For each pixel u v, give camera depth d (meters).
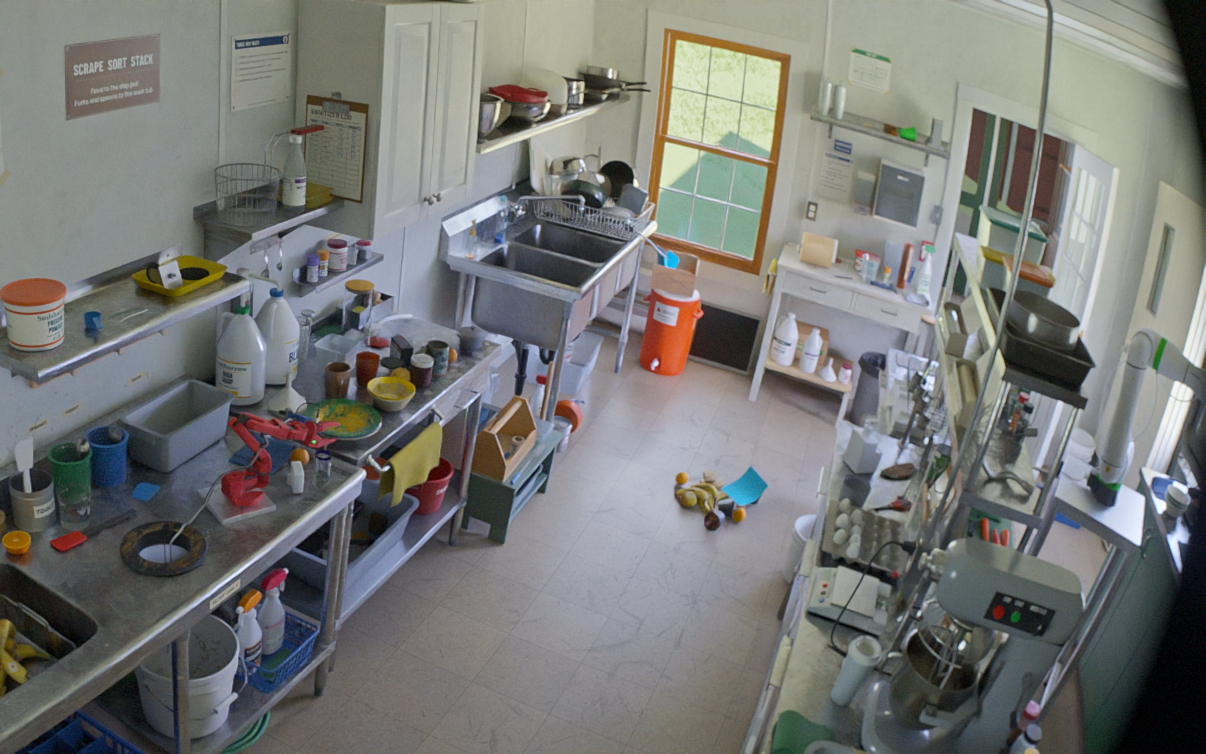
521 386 4.337
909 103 4.012
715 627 3.045
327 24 2.799
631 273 4.750
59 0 2.104
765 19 4.487
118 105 2.357
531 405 4.535
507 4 4.128
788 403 4.721
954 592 1.251
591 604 3.251
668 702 2.714
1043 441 3.221
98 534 2.273
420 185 3.122
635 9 5.023
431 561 3.555
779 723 1.515
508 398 4.837
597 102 4.788
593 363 5.239
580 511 3.840
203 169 2.699
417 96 2.943
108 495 2.436
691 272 5.168
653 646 2.992
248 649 2.584
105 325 2.271
